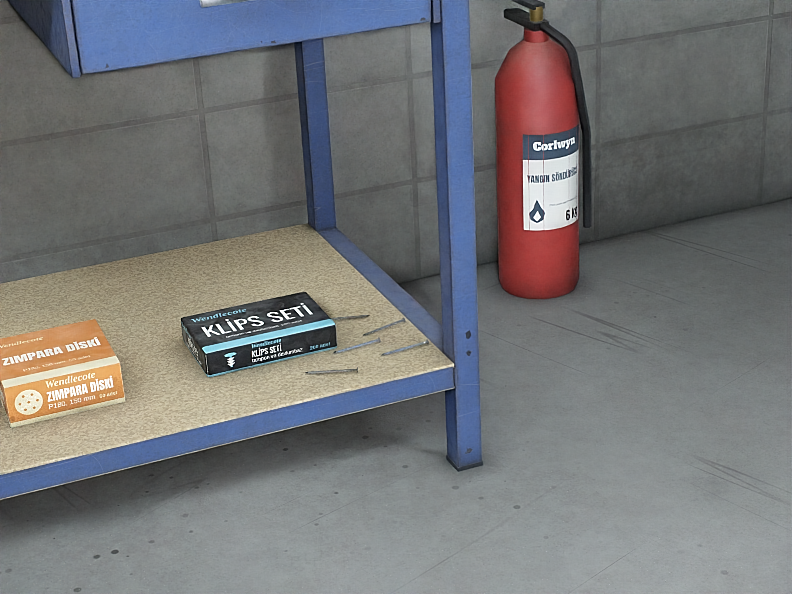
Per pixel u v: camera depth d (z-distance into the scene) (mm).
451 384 2100
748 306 2628
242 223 2618
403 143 2685
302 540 2019
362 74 2602
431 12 1878
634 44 2802
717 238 2918
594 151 2856
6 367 2007
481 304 2689
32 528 2078
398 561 1962
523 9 2680
